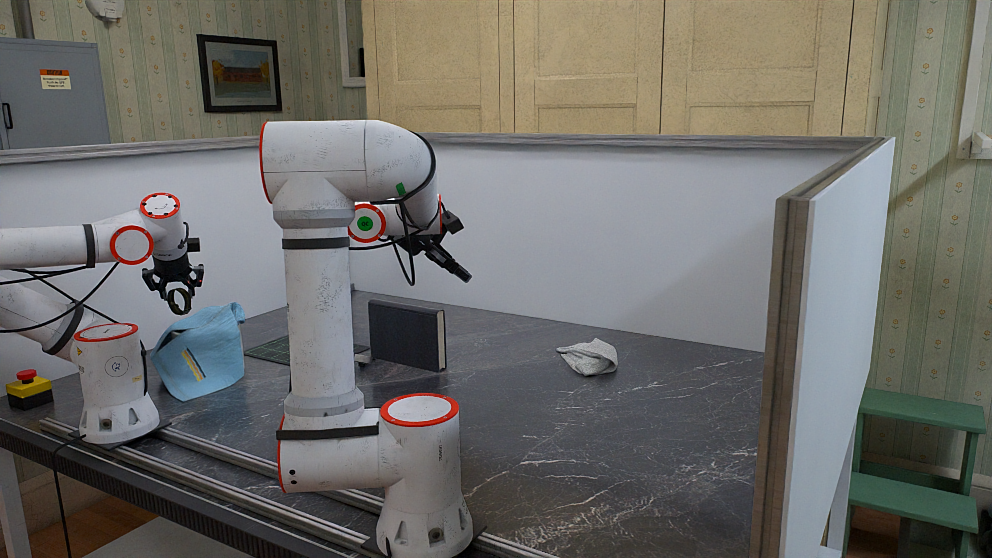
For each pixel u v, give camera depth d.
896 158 2.360
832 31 1.938
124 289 2.015
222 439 1.527
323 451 1.028
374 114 2.759
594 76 2.298
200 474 1.342
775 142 1.855
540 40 2.369
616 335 2.168
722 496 1.281
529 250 2.320
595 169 2.147
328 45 3.434
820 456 0.986
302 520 1.189
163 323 2.131
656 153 2.043
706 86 2.130
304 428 1.026
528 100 2.426
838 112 1.971
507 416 1.619
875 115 2.258
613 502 1.266
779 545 0.768
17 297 1.459
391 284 2.648
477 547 1.137
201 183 2.190
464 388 1.782
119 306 2.008
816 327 0.788
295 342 1.033
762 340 2.000
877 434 2.568
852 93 1.944
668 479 1.341
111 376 1.448
